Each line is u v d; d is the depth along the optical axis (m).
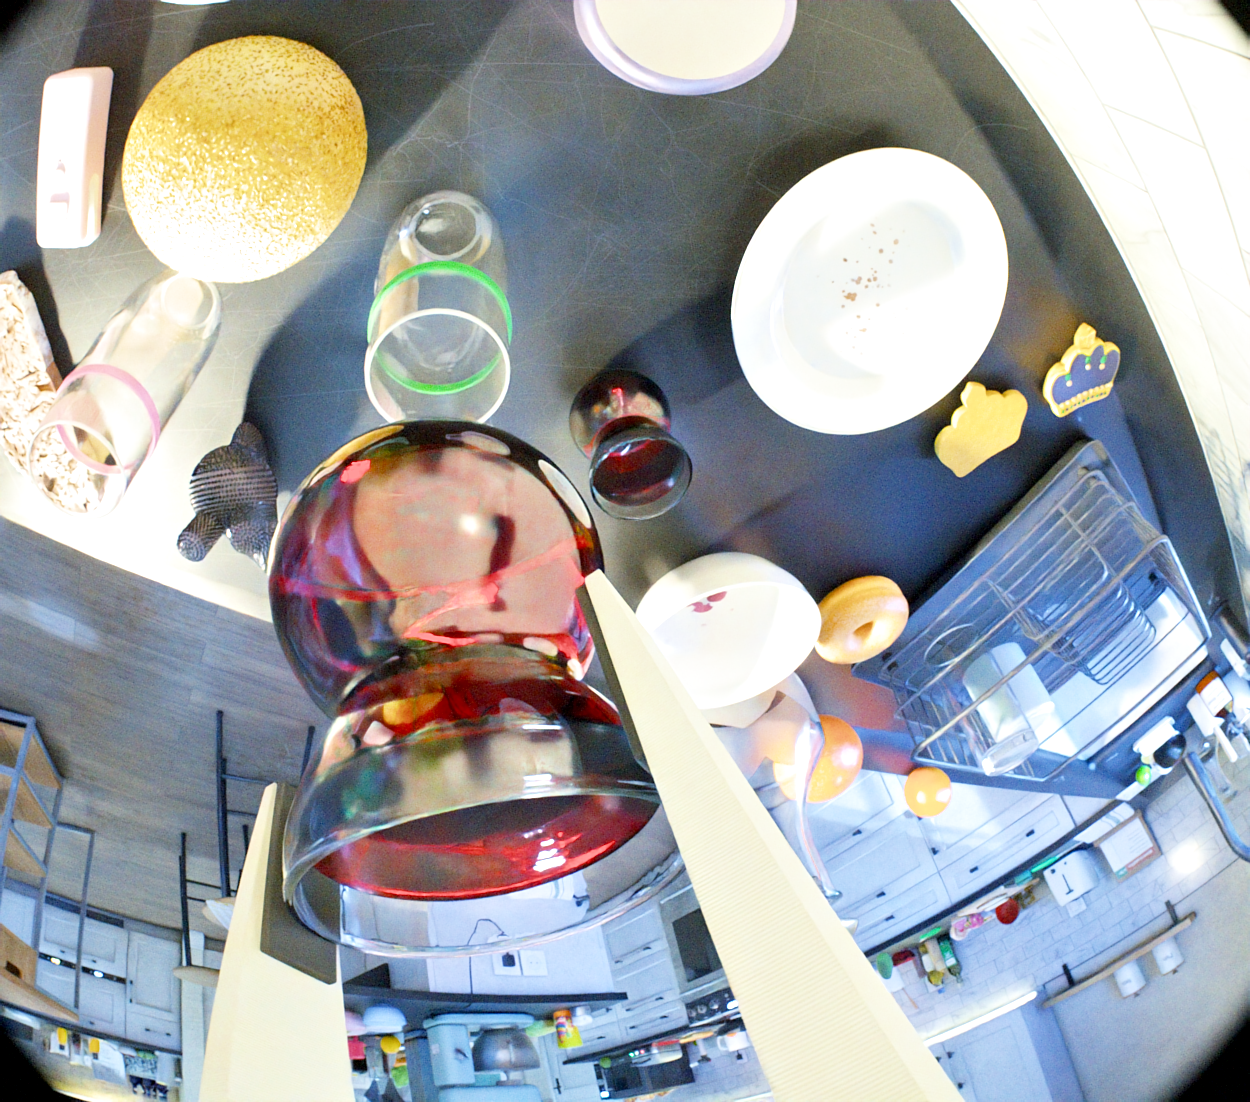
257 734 2.075
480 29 0.273
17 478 0.361
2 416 0.316
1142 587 0.773
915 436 0.507
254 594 0.480
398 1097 1.638
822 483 0.521
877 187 0.350
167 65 0.237
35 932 1.559
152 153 0.220
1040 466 0.563
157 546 0.431
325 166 0.257
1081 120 0.300
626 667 0.075
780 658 0.574
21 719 1.784
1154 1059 1.574
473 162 0.321
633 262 0.377
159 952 3.168
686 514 0.514
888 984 2.650
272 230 0.262
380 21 0.258
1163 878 1.973
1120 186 0.330
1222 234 0.253
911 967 2.751
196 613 1.675
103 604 1.578
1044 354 0.476
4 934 1.290
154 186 0.229
